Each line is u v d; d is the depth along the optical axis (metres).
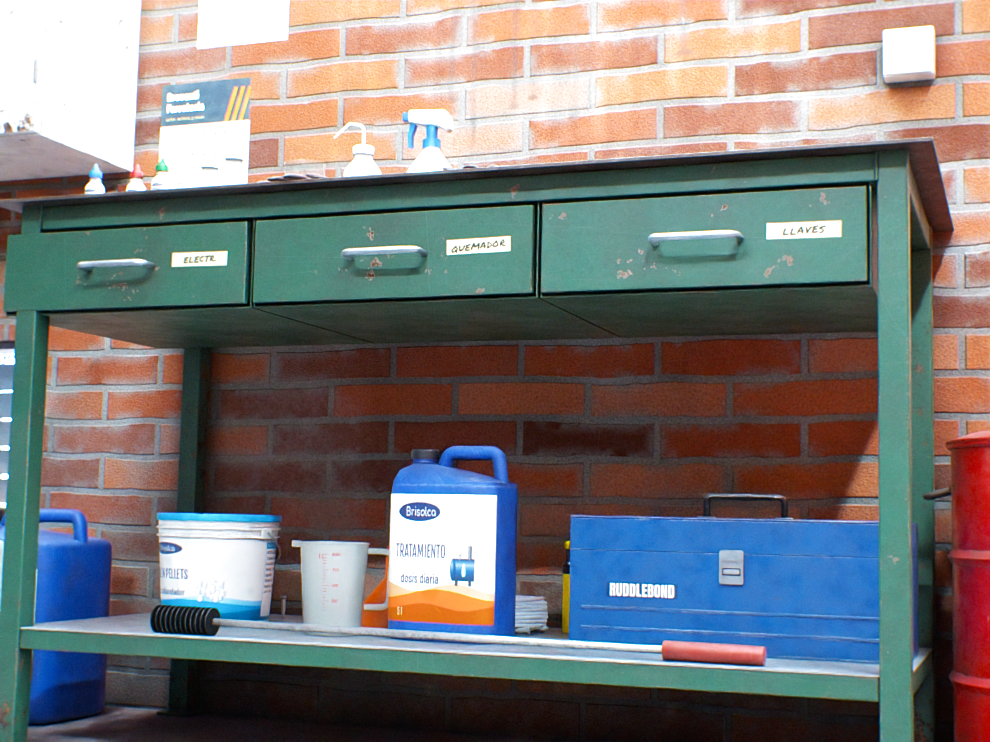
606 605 2.181
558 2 2.736
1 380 3.185
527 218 2.103
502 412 2.690
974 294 2.421
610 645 2.036
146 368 2.969
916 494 2.370
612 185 2.068
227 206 2.286
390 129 2.831
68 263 2.374
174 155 2.996
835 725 2.427
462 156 2.772
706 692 2.507
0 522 2.813
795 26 2.573
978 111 2.449
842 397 2.479
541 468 2.653
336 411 2.809
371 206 2.198
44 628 2.332
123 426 2.973
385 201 2.190
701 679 1.954
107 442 2.983
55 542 2.667
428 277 2.148
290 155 2.903
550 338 2.558
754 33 2.598
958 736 2.118
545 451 2.653
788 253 1.966
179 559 2.496
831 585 2.071
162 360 2.957
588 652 2.117
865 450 2.456
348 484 2.784
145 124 3.031
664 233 1.991
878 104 2.509
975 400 2.403
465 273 2.128
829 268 1.945
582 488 2.622
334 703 2.747
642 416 2.597
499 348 2.705
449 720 2.664
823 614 2.070
